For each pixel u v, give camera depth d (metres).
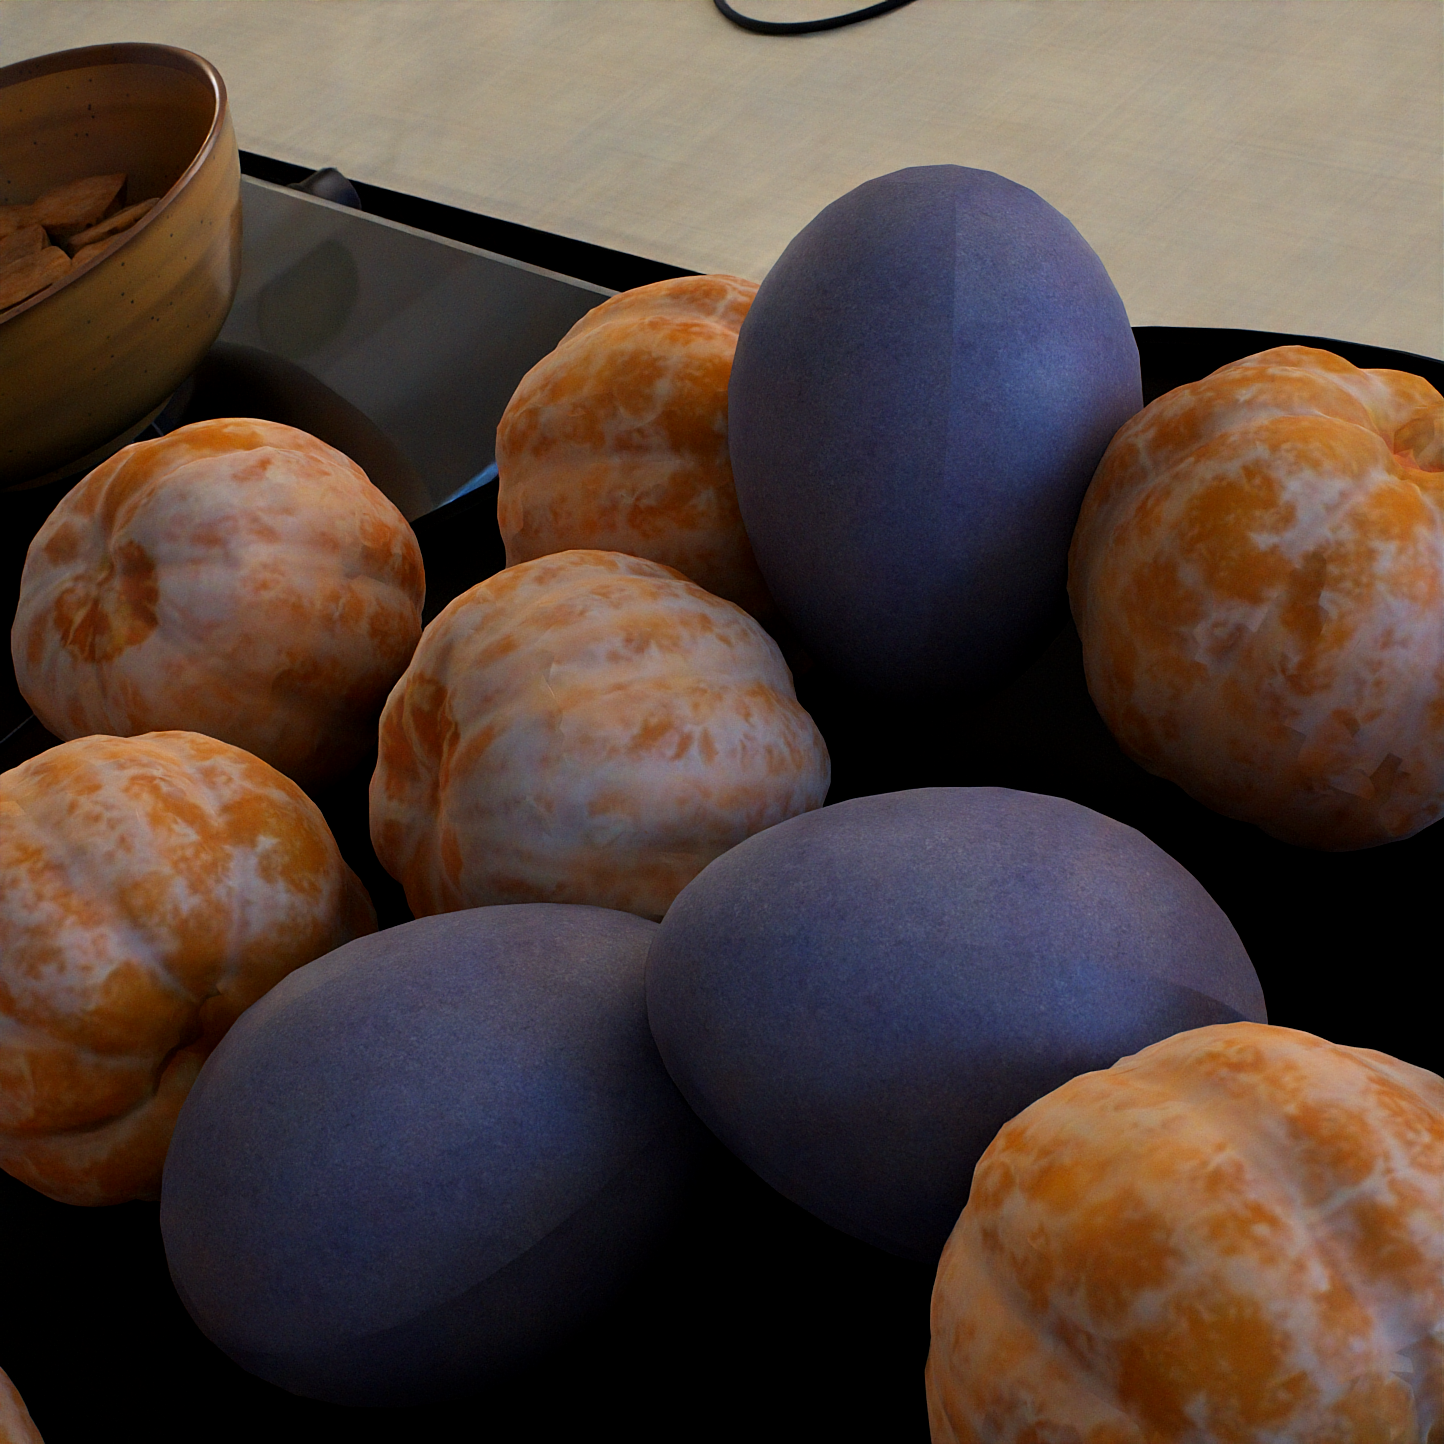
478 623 0.366
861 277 0.363
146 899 0.358
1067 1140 0.268
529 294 0.668
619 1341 0.352
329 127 1.113
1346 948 0.362
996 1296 0.267
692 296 0.419
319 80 1.152
